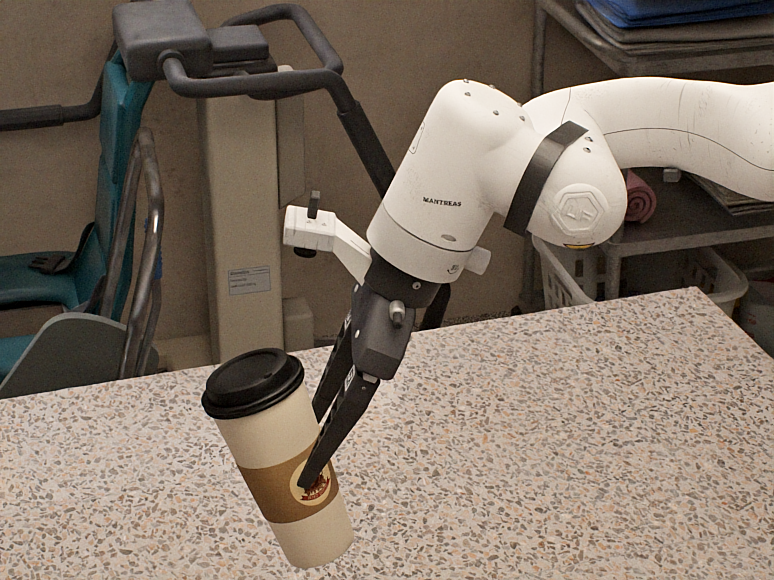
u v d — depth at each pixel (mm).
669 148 1214
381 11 3270
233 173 2858
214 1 3169
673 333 2083
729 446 1853
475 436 1872
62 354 2399
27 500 1763
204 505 1754
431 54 3343
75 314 2384
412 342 2064
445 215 1128
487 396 1949
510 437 1870
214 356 3110
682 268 3480
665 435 1873
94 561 1668
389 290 1167
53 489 1781
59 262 3072
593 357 2030
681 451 1844
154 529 1716
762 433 1876
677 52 2939
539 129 1158
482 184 1117
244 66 2772
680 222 3130
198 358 3322
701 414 1913
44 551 1683
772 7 2965
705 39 2941
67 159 3241
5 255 3124
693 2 2912
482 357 2030
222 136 2820
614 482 1790
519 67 3410
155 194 2076
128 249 2793
